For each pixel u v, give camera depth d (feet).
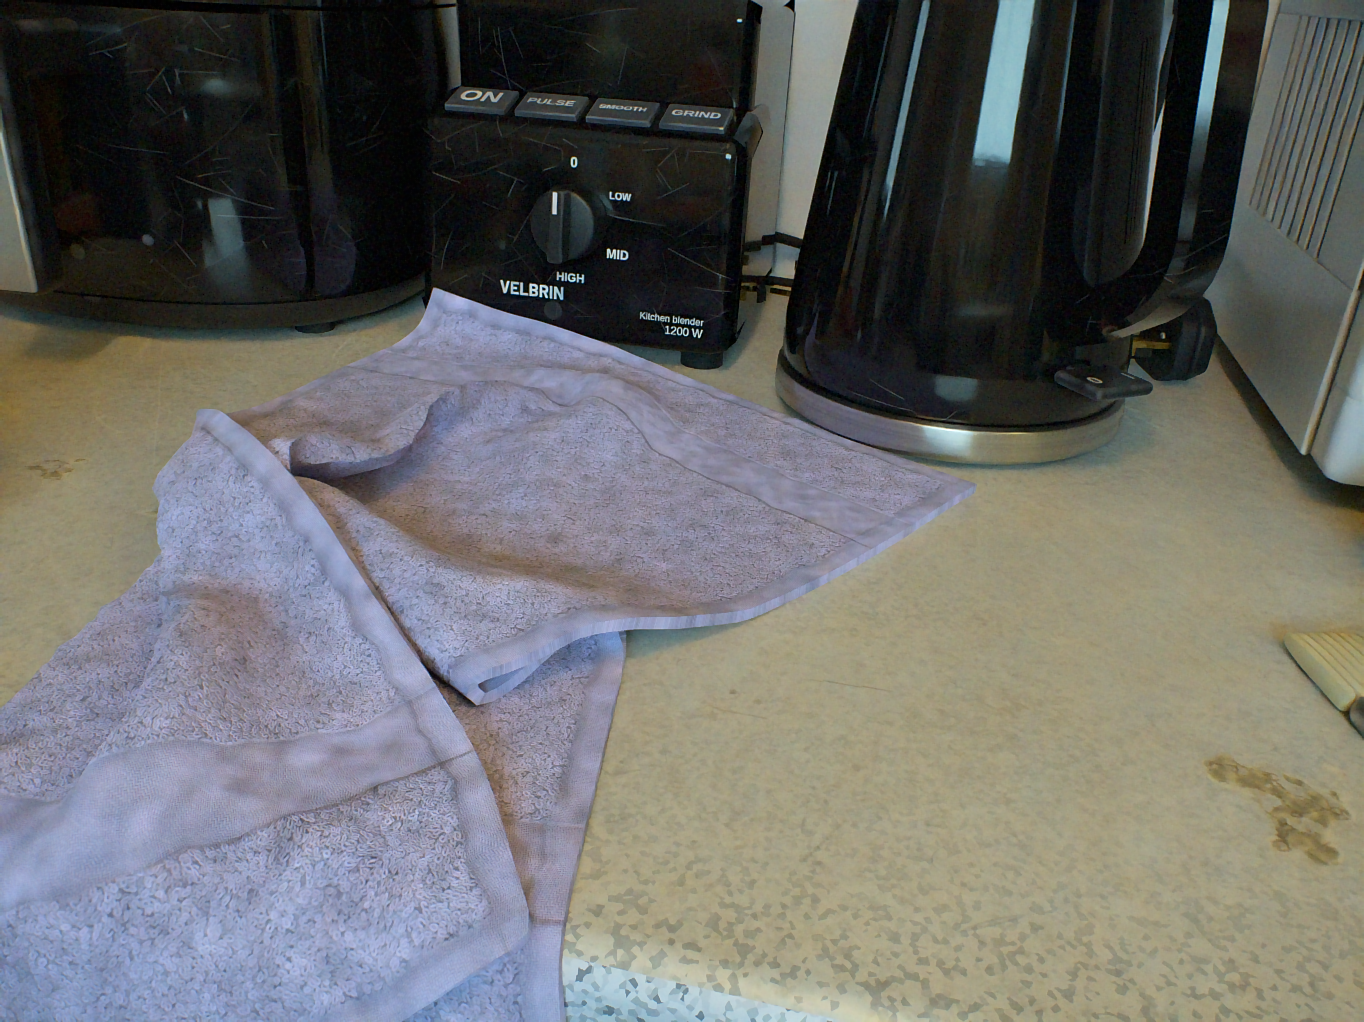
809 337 1.720
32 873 0.824
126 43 1.724
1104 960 0.828
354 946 0.815
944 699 1.119
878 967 0.811
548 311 1.989
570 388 1.786
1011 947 0.835
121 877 0.822
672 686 1.114
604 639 1.149
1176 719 1.109
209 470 1.221
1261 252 1.995
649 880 0.876
